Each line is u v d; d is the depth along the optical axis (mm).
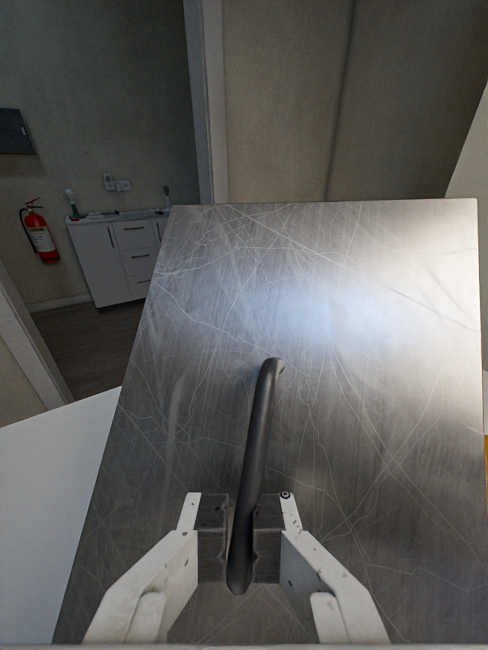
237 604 99
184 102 2387
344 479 101
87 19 1875
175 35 2148
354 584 59
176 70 2254
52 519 310
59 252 2435
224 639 97
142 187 2530
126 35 2008
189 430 121
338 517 99
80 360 1907
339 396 110
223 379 124
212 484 112
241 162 1228
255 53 1055
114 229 2226
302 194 1486
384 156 1224
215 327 132
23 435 409
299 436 109
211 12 918
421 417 101
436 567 89
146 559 64
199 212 153
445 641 84
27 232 2173
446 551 89
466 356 103
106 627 50
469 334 104
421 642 85
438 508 93
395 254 120
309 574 64
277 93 1167
